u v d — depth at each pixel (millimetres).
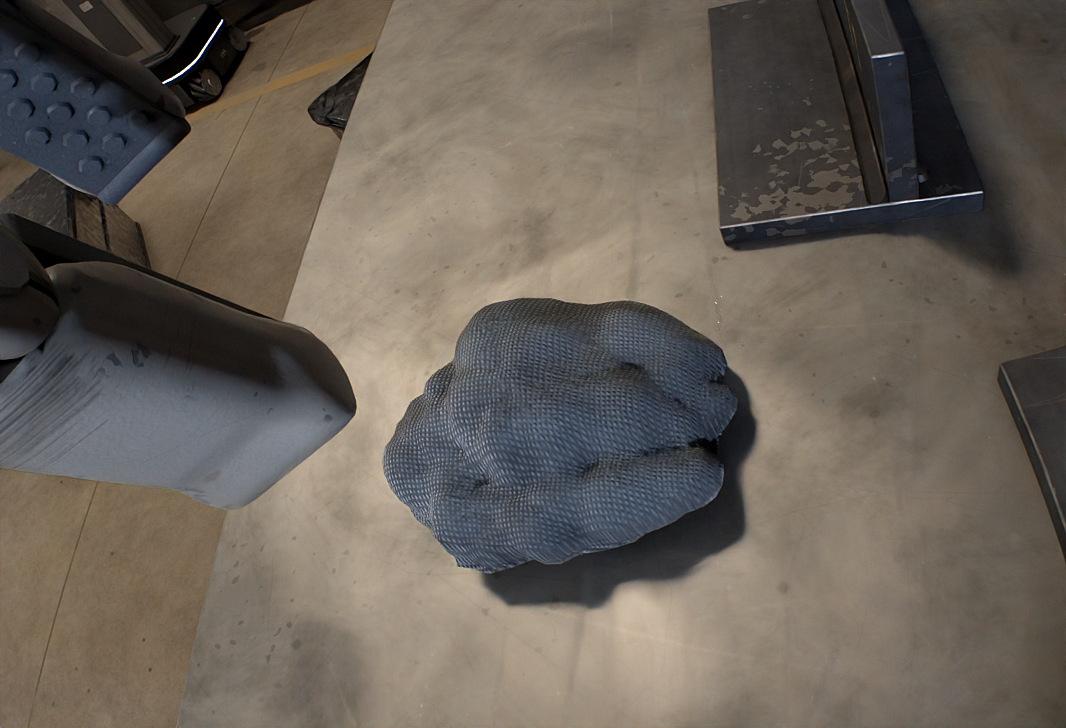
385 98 343
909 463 163
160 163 2557
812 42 244
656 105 267
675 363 173
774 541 165
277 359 64
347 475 223
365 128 334
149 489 1609
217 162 2371
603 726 155
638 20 304
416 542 201
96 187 93
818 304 196
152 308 53
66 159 88
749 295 206
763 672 150
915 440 165
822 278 200
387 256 274
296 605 203
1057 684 123
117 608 1445
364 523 211
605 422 165
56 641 1456
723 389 179
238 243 2030
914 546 152
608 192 250
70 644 1436
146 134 92
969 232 189
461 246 262
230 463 65
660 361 173
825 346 188
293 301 281
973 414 163
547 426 163
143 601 1429
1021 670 128
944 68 226
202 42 2612
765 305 202
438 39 358
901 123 172
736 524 171
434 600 189
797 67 240
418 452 181
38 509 1730
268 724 184
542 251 246
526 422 164
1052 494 138
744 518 171
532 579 183
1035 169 191
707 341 186
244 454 65
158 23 2503
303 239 1917
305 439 67
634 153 257
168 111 92
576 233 245
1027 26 222
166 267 2116
